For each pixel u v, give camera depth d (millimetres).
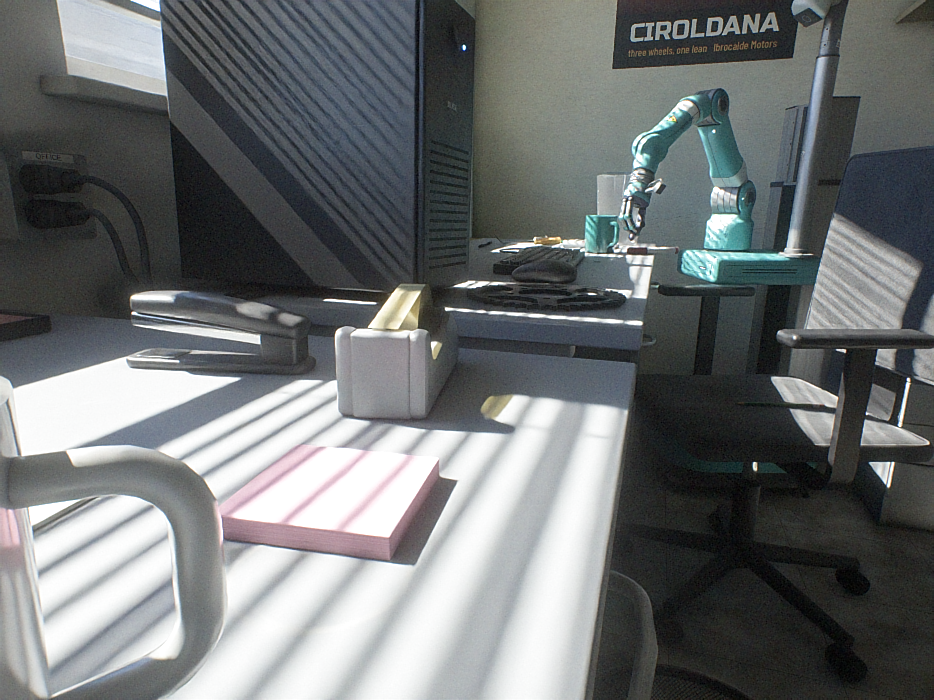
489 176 2573
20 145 779
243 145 845
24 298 798
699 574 1340
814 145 1670
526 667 185
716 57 2237
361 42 759
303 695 174
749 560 1384
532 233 2573
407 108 755
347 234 816
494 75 2477
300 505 258
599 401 428
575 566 235
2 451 119
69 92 789
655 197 2401
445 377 454
